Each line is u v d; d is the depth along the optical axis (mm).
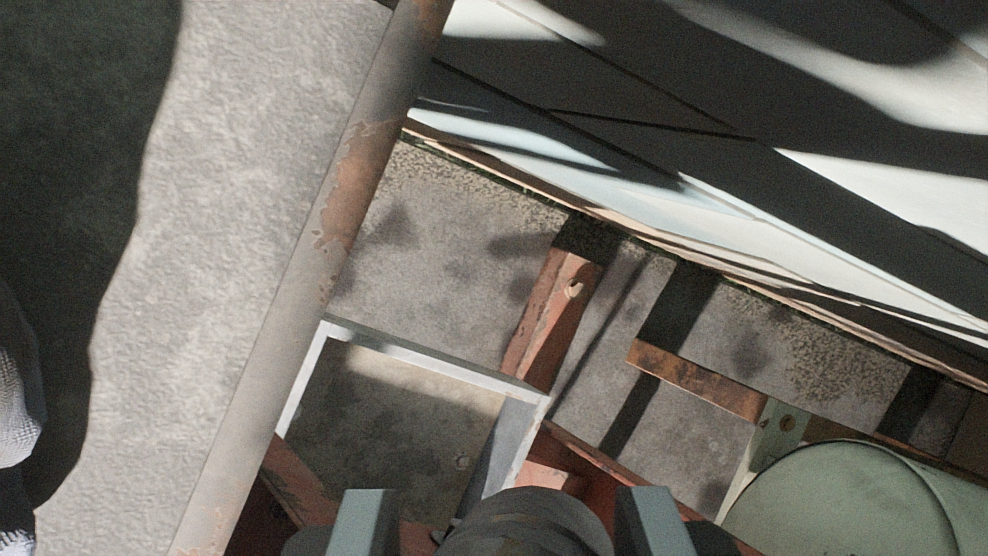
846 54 320
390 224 1305
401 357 1045
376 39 263
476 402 1159
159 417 261
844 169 484
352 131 269
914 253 644
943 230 533
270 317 271
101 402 254
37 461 251
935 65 298
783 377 1619
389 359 1105
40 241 241
